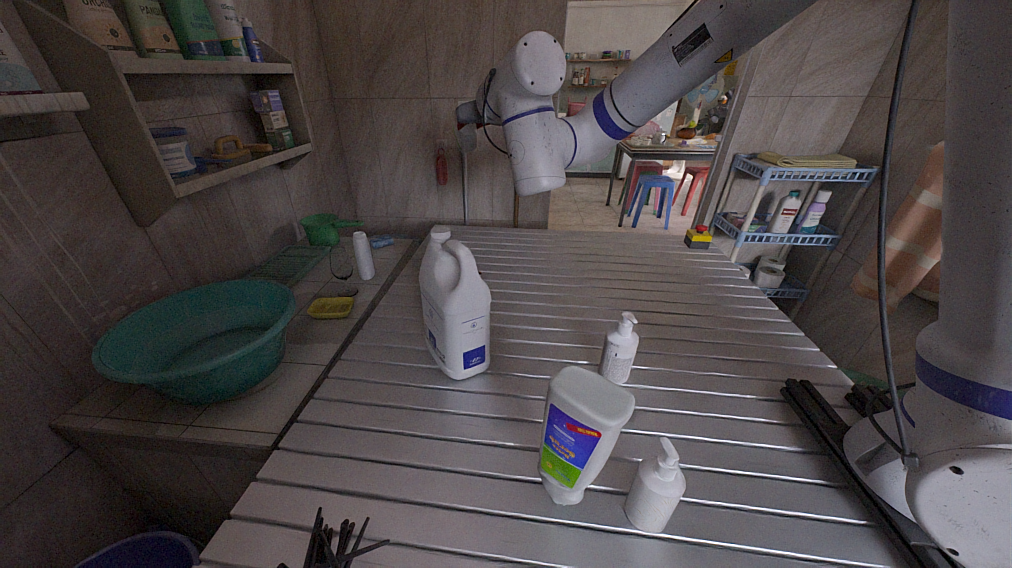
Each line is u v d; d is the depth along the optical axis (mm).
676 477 480
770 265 1827
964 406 319
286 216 1456
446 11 1520
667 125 4638
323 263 1357
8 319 675
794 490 571
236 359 733
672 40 531
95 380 820
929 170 1174
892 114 301
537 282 1145
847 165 1465
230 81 1148
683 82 553
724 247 1933
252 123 1250
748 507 550
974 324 308
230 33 1014
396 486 583
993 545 317
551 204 4233
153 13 808
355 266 1333
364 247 1184
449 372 768
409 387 766
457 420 692
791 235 1580
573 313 996
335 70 1686
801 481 589
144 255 913
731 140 1659
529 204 1926
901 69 292
